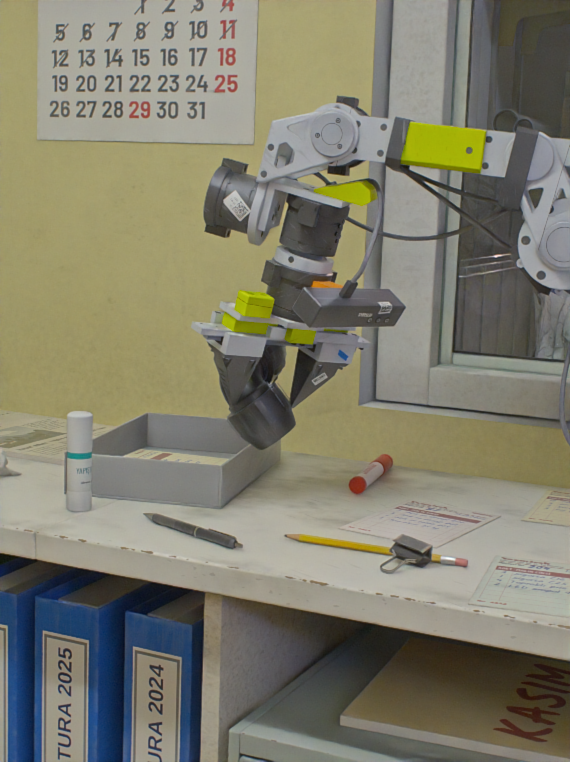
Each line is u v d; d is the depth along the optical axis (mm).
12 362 1784
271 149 1236
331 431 1587
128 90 1648
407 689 1259
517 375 1523
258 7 1558
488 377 1531
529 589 1087
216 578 1135
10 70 1724
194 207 1630
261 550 1178
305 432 1602
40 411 1773
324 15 1523
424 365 1564
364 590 1075
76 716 1280
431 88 1517
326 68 1530
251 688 1239
